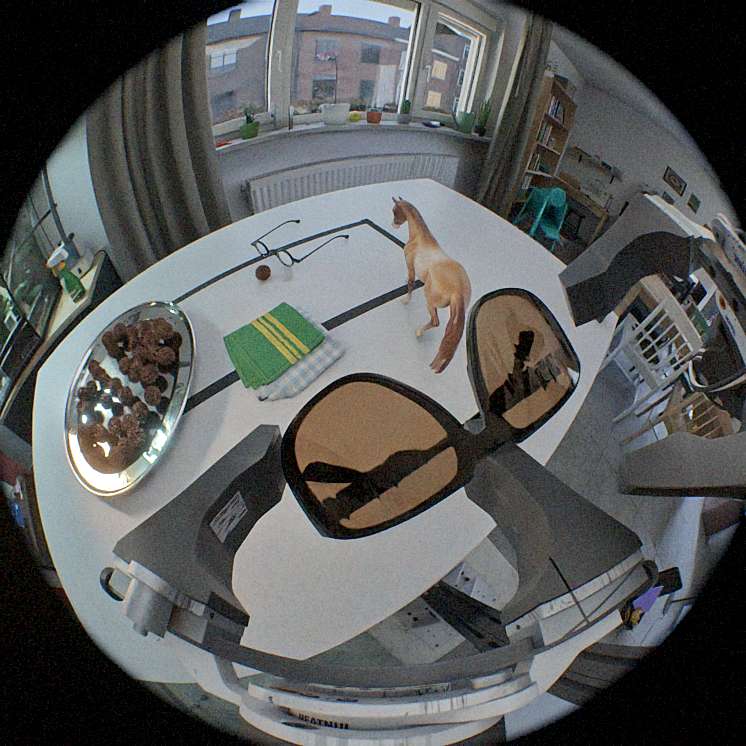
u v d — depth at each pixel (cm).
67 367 27.6
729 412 6.5
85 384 26.5
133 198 40.7
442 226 57.6
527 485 6.9
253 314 37.9
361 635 65.6
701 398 91.0
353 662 57.0
